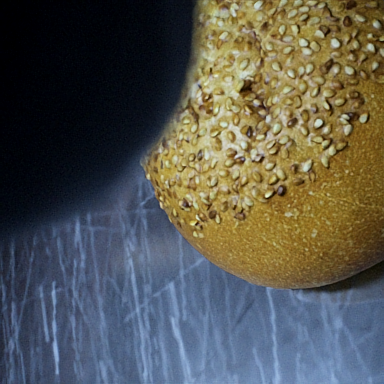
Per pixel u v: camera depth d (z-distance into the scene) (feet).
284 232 0.557
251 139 0.551
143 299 0.715
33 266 0.796
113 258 0.743
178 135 0.584
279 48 0.549
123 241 0.741
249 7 0.569
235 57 0.563
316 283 0.585
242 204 0.560
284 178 0.542
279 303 0.642
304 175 0.540
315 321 0.622
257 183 0.552
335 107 0.530
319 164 0.535
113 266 0.741
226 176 0.561
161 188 0.609
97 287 0.746
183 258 0.701
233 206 0.564
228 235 0.578
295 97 0.535
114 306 0.730
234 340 0.656
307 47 0.539
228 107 0.559
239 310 0.660
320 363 0.612
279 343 0.634
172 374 0.681
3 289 0.811
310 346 0.619
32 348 0.772
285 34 0.549
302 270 0.572
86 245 0.764
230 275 0.672
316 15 0.547
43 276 0.785
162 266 0.711
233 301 0.665
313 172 0.537
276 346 0.635
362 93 0.528
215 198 0.570
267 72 0.550
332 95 0.530
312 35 0.542
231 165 0.558
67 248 0.777
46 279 0.782
